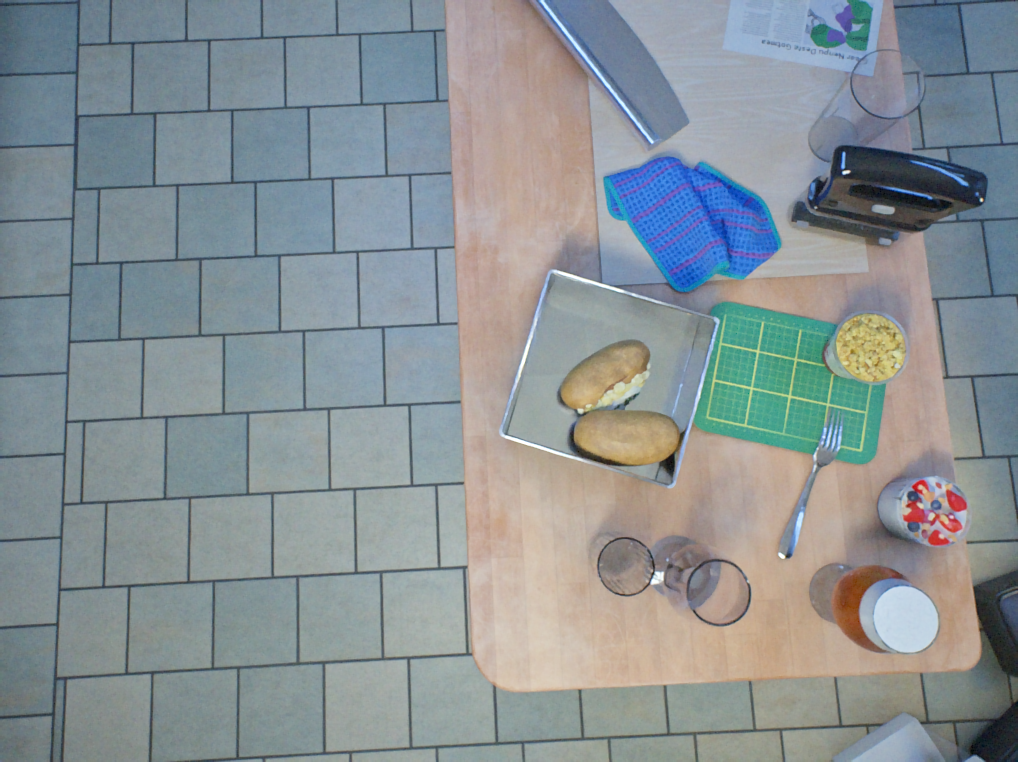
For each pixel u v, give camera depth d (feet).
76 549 5.672
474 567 2.909
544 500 2.947
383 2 6.332
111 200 6.075
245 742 5.470
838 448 2.906
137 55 6.260
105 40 6.279
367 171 6.113
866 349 2.754
